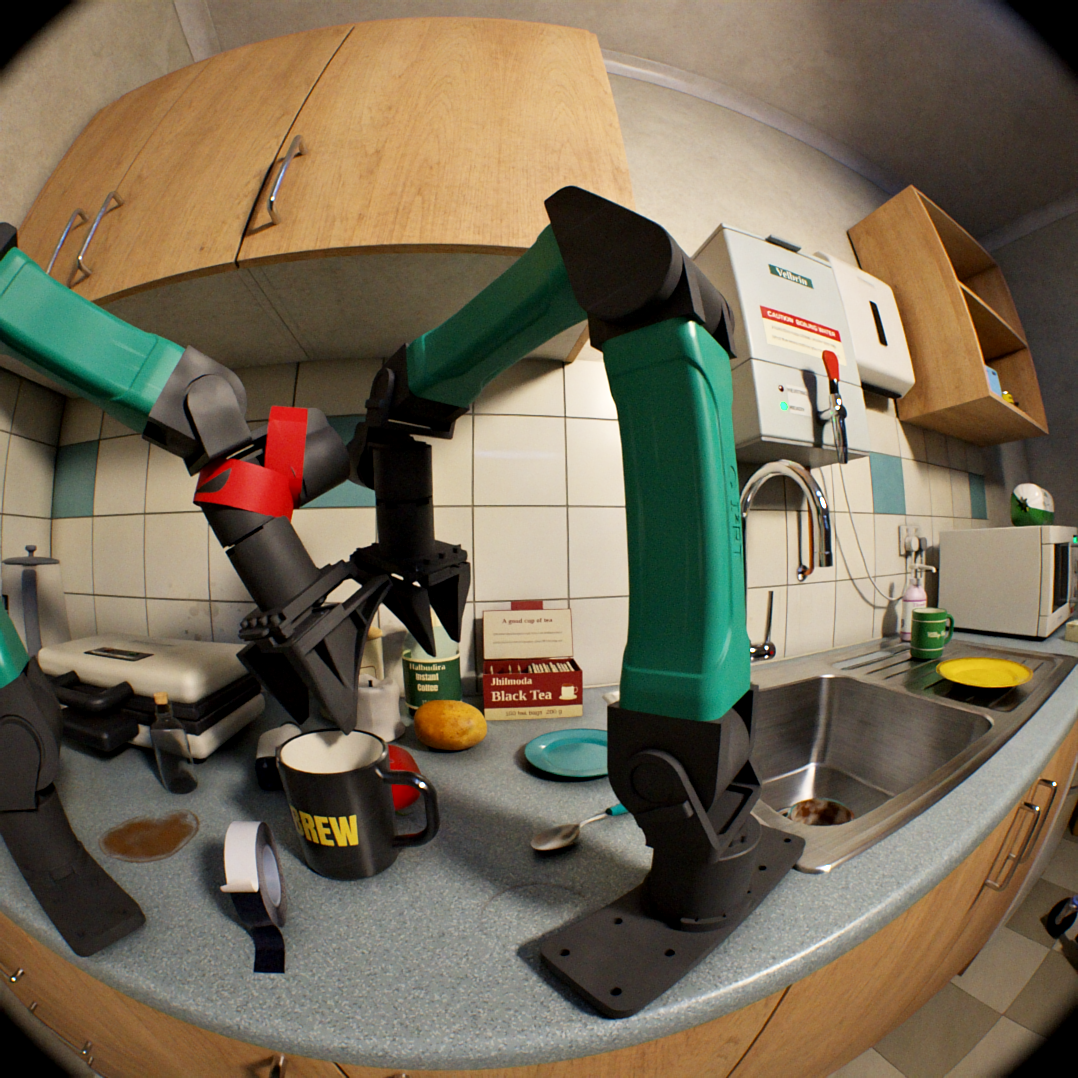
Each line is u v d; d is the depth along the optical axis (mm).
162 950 107
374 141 366
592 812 343
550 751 468
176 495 602
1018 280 944
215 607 614
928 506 918
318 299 471
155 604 588
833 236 910
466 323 316
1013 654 520
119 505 575
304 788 227
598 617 731
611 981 144
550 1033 118
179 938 123
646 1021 122
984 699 398
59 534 538
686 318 192
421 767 429
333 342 597
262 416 637
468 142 387
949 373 711
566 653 667
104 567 565
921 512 909
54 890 86
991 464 1040
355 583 662
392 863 255
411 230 374
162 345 204
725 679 190
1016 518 688
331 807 229
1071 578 575
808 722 646
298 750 278
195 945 124
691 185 818
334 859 228
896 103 596
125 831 198
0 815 80
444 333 333
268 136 338
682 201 809
